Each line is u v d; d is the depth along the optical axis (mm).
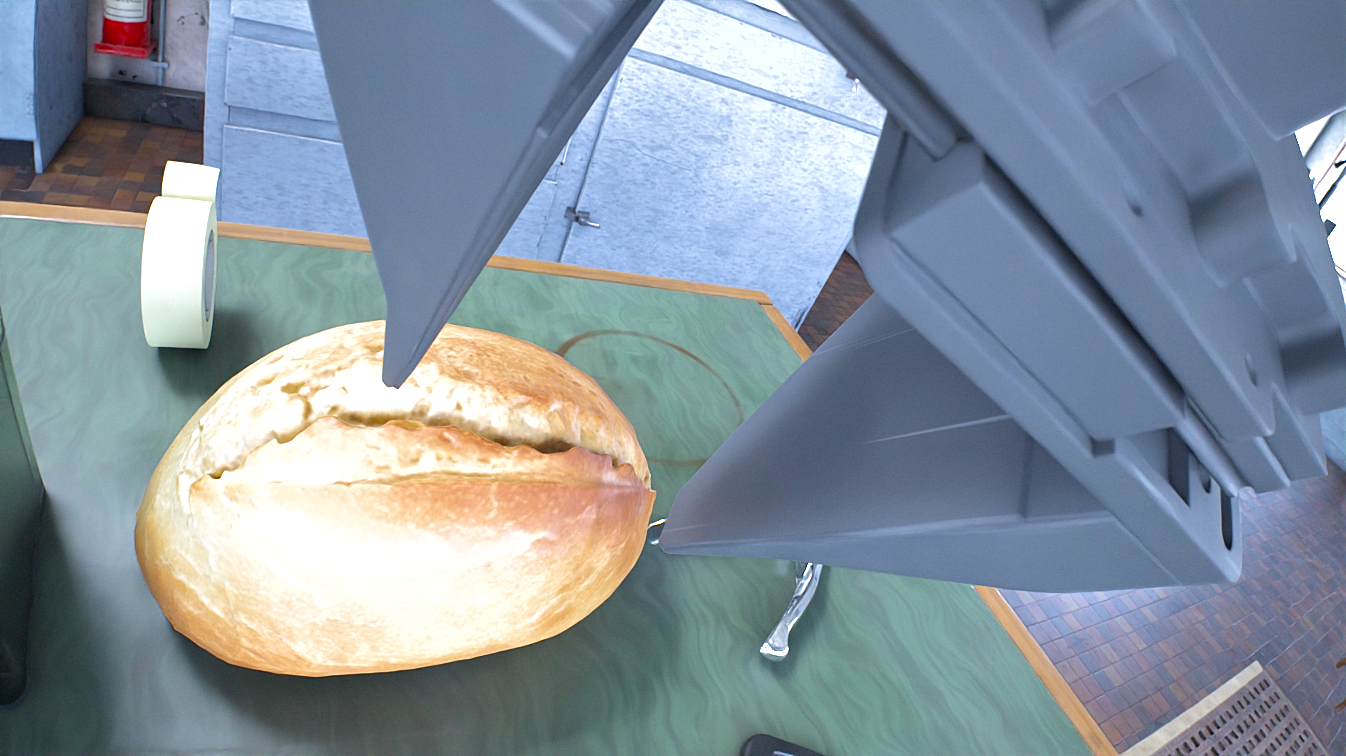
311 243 327
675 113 1545
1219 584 2179
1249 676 1798
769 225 1870
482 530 152
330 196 1382
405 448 150
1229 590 2173
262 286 287
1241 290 52
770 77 1576
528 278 375
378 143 56
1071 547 70
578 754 185
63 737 135
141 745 143
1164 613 1909
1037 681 273
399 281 75
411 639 150
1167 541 62
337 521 139
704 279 1914
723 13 1440
